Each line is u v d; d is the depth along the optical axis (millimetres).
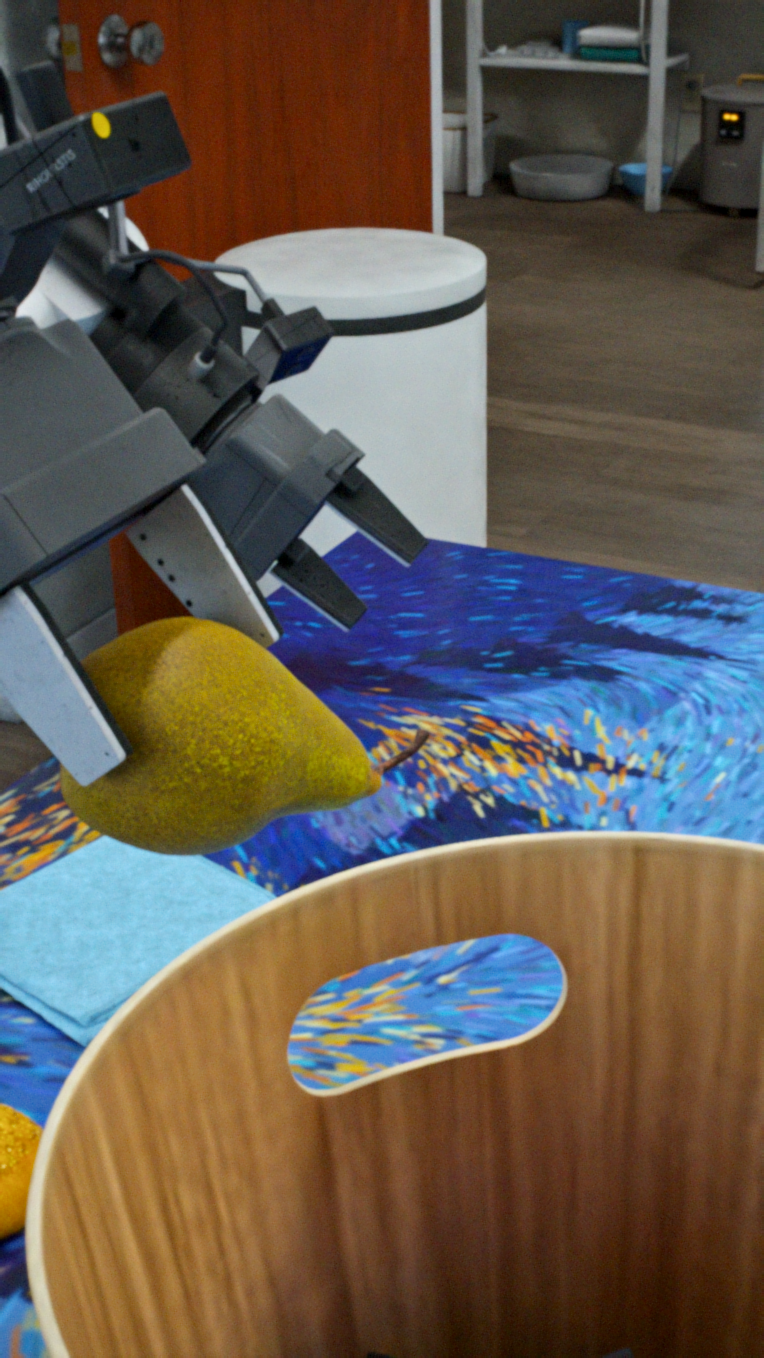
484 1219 532
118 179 510
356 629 1330
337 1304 516
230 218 2690
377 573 1420
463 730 1190
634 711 1207
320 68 2813
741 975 502
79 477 569
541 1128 526
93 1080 418
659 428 3840
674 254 5153
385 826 1086
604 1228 537
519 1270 541
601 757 1153
